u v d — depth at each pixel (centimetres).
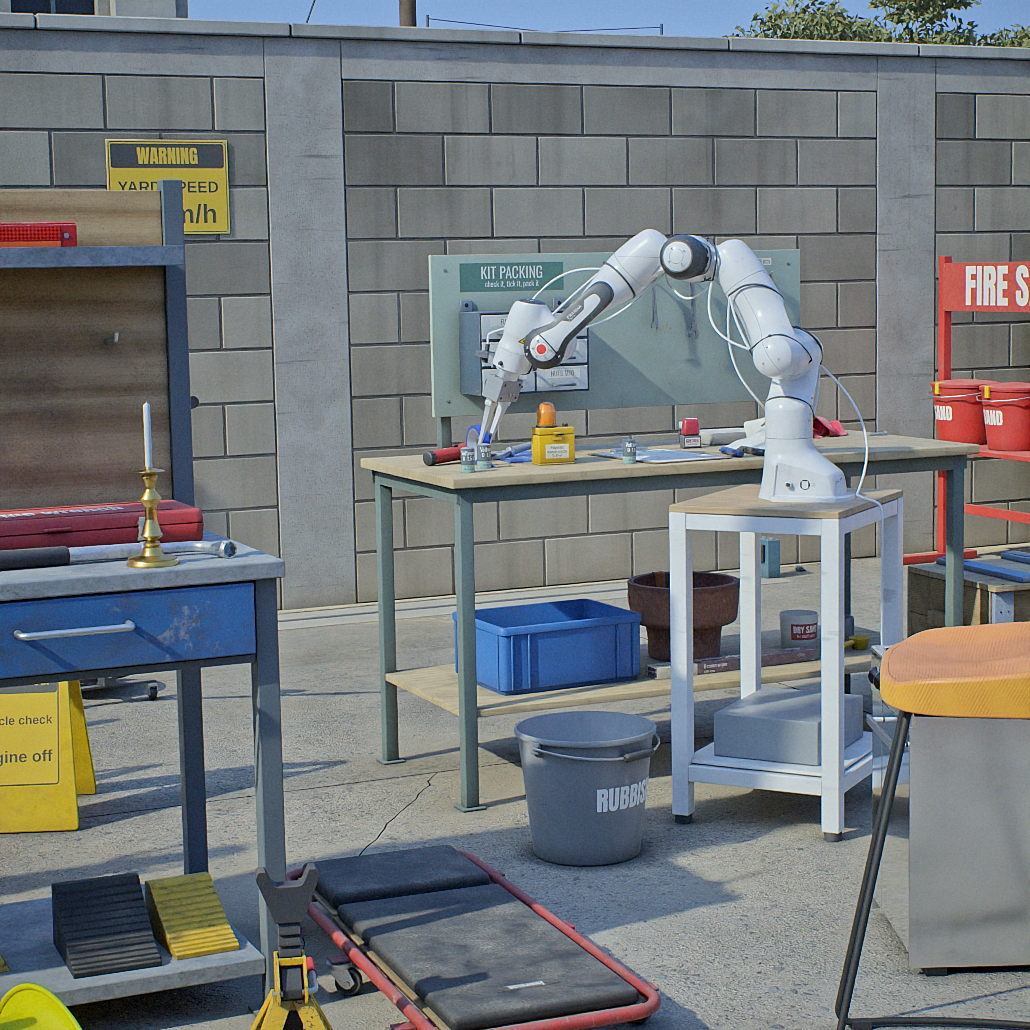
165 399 385.3
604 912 405.7
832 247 860.5
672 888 420.5
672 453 519.0
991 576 558.0
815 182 853.8
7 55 711.1
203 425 754.0
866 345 872.5
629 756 431.0
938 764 361.1
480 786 506.3
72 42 720.0
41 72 716.9
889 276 873.8
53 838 466.7
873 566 859.4
